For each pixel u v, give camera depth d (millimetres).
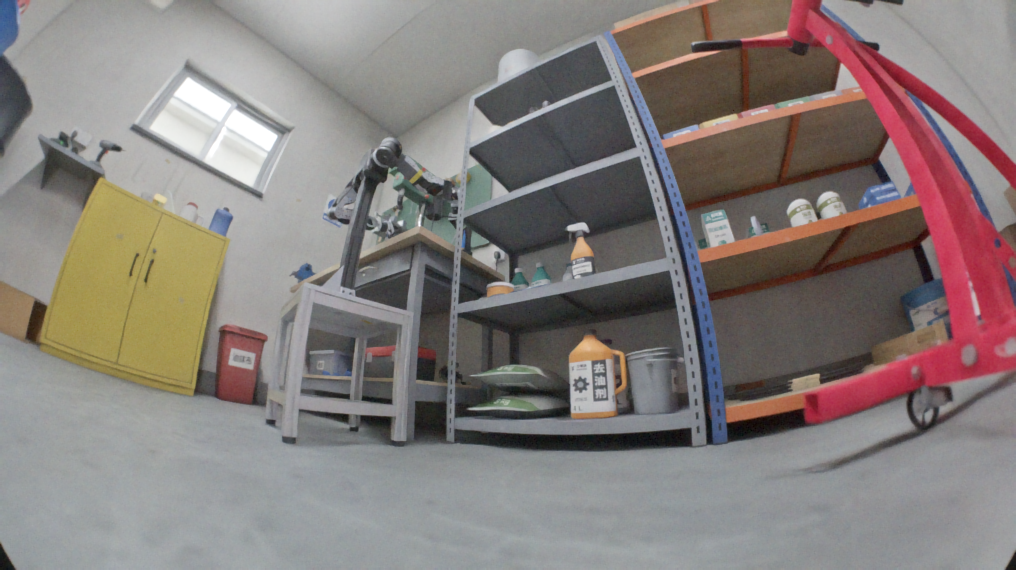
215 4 1468
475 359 1777
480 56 2539
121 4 699
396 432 919
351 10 1956
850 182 940
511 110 1973
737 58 1041
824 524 149
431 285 1514
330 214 1336
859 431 348
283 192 2157
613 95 1348
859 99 617
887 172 816
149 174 1199
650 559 202
